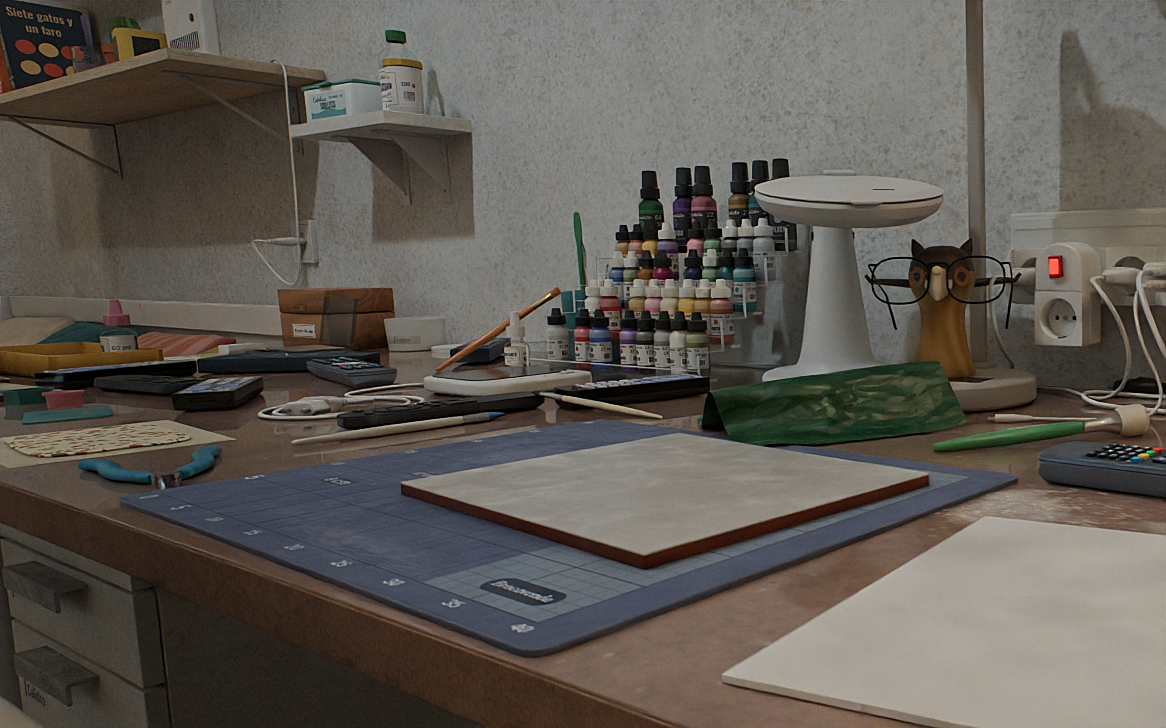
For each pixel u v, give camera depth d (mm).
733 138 1307
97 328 2432
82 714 1095
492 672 357
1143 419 751
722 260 1142
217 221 2220
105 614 1019
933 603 392
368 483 626
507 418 901
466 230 1682
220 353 1588
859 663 335
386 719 1176
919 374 817
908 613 381
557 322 1217
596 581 427
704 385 1030
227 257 2215
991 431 795
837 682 320
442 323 1649
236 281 2205
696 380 1023
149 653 986
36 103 2152
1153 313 1005
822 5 1198
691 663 346
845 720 301
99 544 575
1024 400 919
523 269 1604
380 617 400
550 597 407
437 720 1227
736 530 481
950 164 1121
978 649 345
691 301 1132
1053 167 1049
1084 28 1011
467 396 1032
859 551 475
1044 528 497
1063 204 1048
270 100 2014
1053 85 1038
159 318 2338
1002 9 1061
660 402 988
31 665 1086
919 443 749
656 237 1264
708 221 1253
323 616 428
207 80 1876
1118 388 915
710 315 1119
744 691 323
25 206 2895
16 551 1160
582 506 527
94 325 2463
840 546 481
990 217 1100
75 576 1057
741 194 1214
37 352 1440
